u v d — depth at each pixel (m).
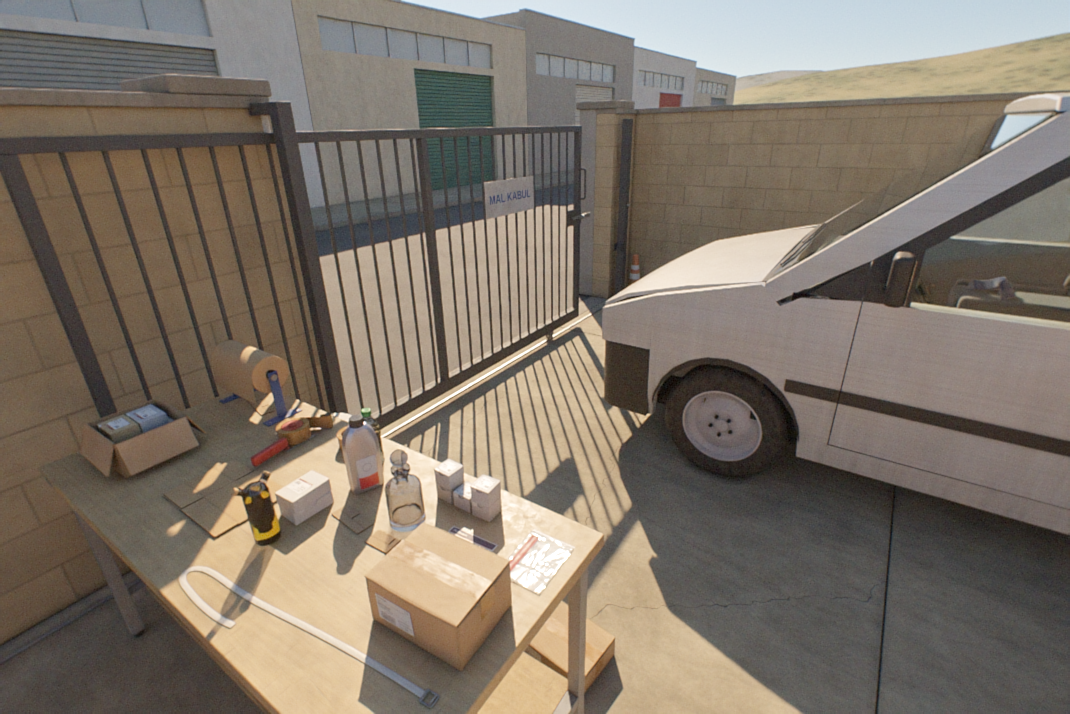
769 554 2.343
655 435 3.263
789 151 4.806
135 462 1.629
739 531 2.480
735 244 3.493
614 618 2.058
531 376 4.080
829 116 4.546
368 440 1.508
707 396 2.766
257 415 1.998
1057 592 2.121
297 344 2.791
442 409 3.630
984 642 1.927
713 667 1.863
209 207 2.295
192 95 2.137
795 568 2.266
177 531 1.421
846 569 2.255
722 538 2.440
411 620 1.057
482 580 1.077
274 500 1.520
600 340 4.732
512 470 2.964
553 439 3.248
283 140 2.274
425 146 3.070
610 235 5.591
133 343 2.166
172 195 2.170
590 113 5.248
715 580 2.217
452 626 0.986
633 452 3.099
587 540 1.354
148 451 1.658
